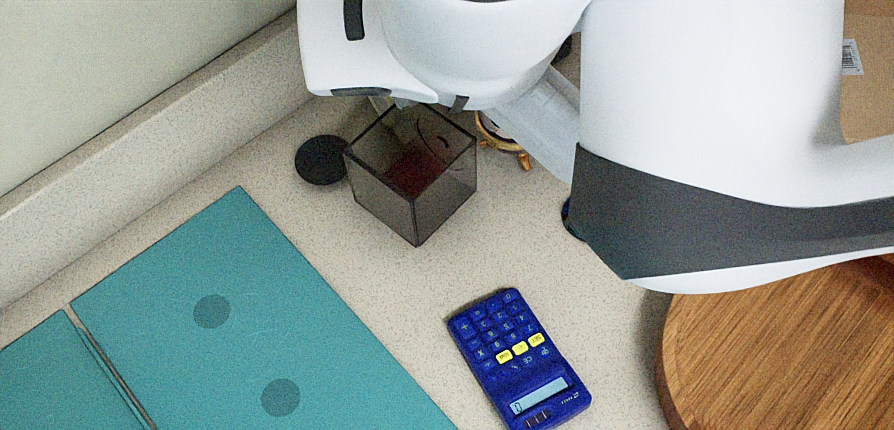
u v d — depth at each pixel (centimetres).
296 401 64.2
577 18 30.5
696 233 27.8
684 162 28.1
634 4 28.8
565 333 65.8
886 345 62.5
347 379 64.8
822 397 61.0
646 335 65.2
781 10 27.3
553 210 70.9
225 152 75.1
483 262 69.1
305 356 65.9
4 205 63.5
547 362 63.6
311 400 64.2
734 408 61.1
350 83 39.5
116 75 63.4
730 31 27.3
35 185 64.1
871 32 66.8
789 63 27.5
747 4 27.2
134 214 72.7
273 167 74.9
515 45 28.3
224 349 66.7
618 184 29.5
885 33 66.6
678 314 62.1
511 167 73.2
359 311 67.9
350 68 39.4
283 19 70.1
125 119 66.5
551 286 67.7
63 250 69.9
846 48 66.2
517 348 64.2
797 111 27.7
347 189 73.3
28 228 65.6
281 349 66.3
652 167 28.7
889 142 24.7
